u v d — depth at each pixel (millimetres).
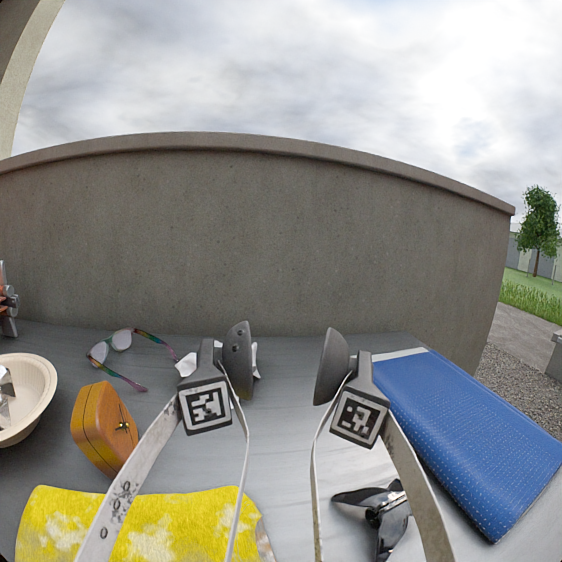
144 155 499
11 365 241
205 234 575
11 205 423
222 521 160
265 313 649
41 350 372
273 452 275
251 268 615
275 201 588
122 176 499
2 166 368
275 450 279
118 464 177
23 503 86
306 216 611
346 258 657
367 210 637
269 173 570
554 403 1432
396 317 736
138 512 146
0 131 378
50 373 253
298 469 249
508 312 4749
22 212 441
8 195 412
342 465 255
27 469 129
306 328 682
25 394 233
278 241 613
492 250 775
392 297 716
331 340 108
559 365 1811
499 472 173
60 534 79
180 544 126
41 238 476
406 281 713
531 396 1676
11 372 237
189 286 596
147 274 568
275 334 669
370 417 79
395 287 710
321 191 603
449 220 698
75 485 149
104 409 199
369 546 139
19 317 498
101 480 173
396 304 725
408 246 687
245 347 103
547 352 2567
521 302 5620
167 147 493
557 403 1420
